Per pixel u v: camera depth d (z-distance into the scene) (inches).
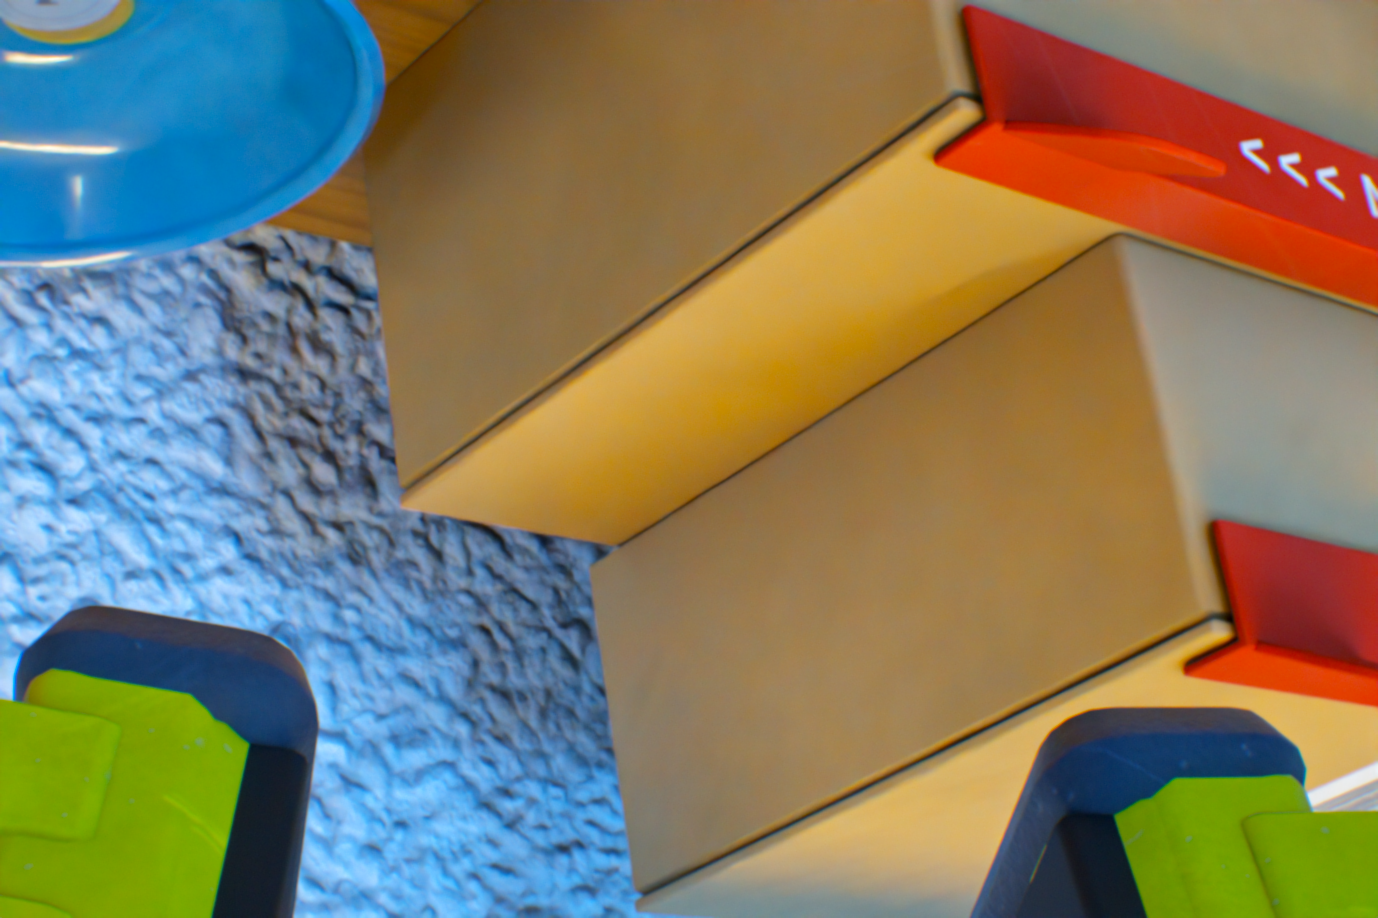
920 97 17.28
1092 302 18.76
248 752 4.87
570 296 19.85
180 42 20.57
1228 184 18.42
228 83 20.85
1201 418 18.39
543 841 23.95
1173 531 17.88
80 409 22.81
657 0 19.60
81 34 20.34
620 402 20.03
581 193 19.95
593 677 25.12
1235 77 19.34
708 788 21.08
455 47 21.58
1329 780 21.02
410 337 21.41
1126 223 18.40
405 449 21.22
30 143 21.11
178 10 20.32
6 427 22.27
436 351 21.10
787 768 20.42
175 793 4.70
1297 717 19.39
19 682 4.94
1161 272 18.81
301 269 24.97
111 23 20.27
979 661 19.06
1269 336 19.37
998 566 19.07
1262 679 18.12
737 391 20.14
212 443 23.53
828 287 18.86
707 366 19.70
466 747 23.86
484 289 20.72
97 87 20.89
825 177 17.87
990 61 17.19
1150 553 18.01
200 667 4.89
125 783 4.69
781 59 18.41
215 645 4.93
